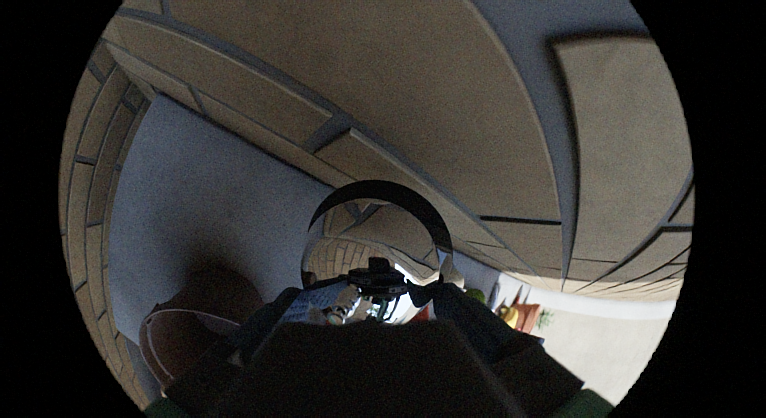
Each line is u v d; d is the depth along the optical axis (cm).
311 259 7.4
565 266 18.4
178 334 8.5
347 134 9.5
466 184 9.8
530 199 8.0
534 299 102.7
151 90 11.1
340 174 17.5
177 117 12.7
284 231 20.3
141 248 10.0
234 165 17.1
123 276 7.3
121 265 7.4
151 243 11.1
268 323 5.4
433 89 5.0
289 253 20.5
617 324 33.9
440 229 9.3
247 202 18.0
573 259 13.4
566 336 66.5
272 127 12.3
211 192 15.8
